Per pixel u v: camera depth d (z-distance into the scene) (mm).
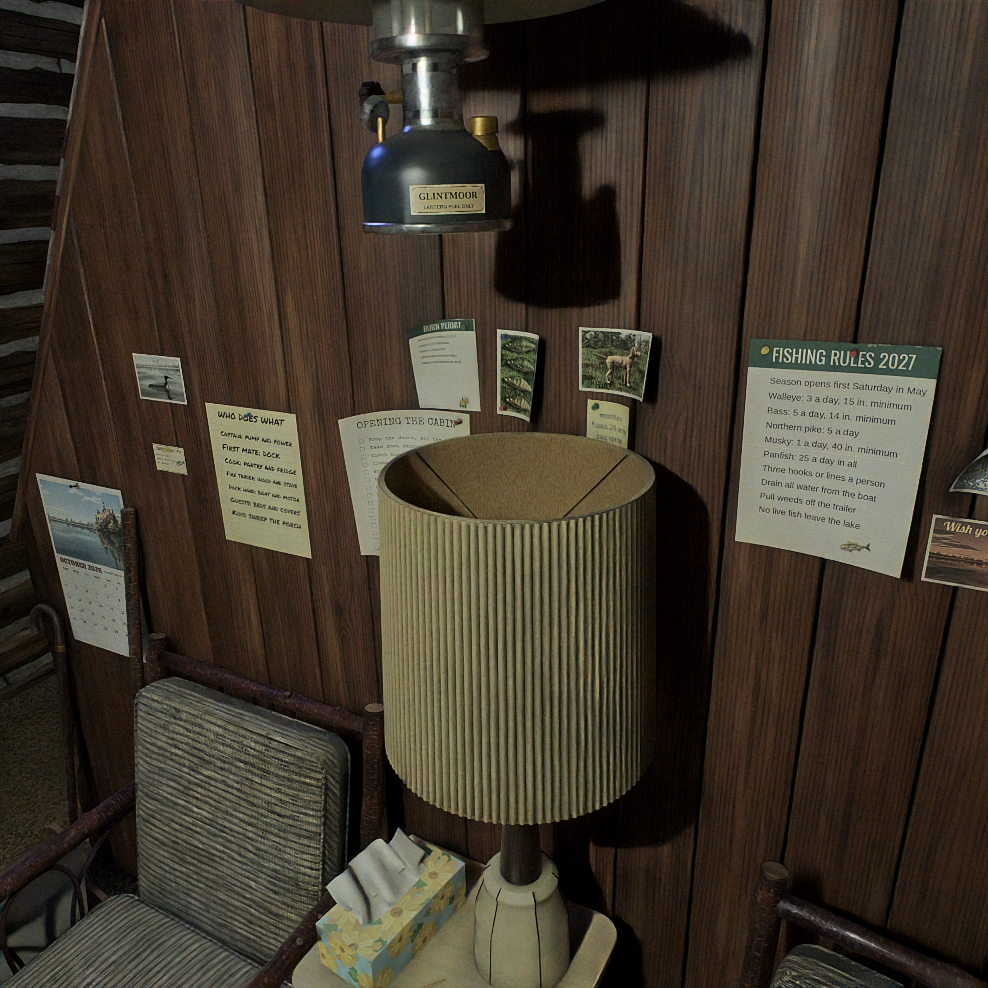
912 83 871
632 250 1067
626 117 1016
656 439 1139
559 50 1026
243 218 1344
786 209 967
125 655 1924
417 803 1629
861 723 1138
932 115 872
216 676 1662
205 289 1434
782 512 1089
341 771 1496
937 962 1019
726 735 1246
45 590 2019
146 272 1488
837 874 1237
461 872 1399
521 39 1043
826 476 1045
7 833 2457
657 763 1324
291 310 1361
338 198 1247
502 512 1238
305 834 1492
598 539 901
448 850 1541
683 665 1240
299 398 1417
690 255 1035
